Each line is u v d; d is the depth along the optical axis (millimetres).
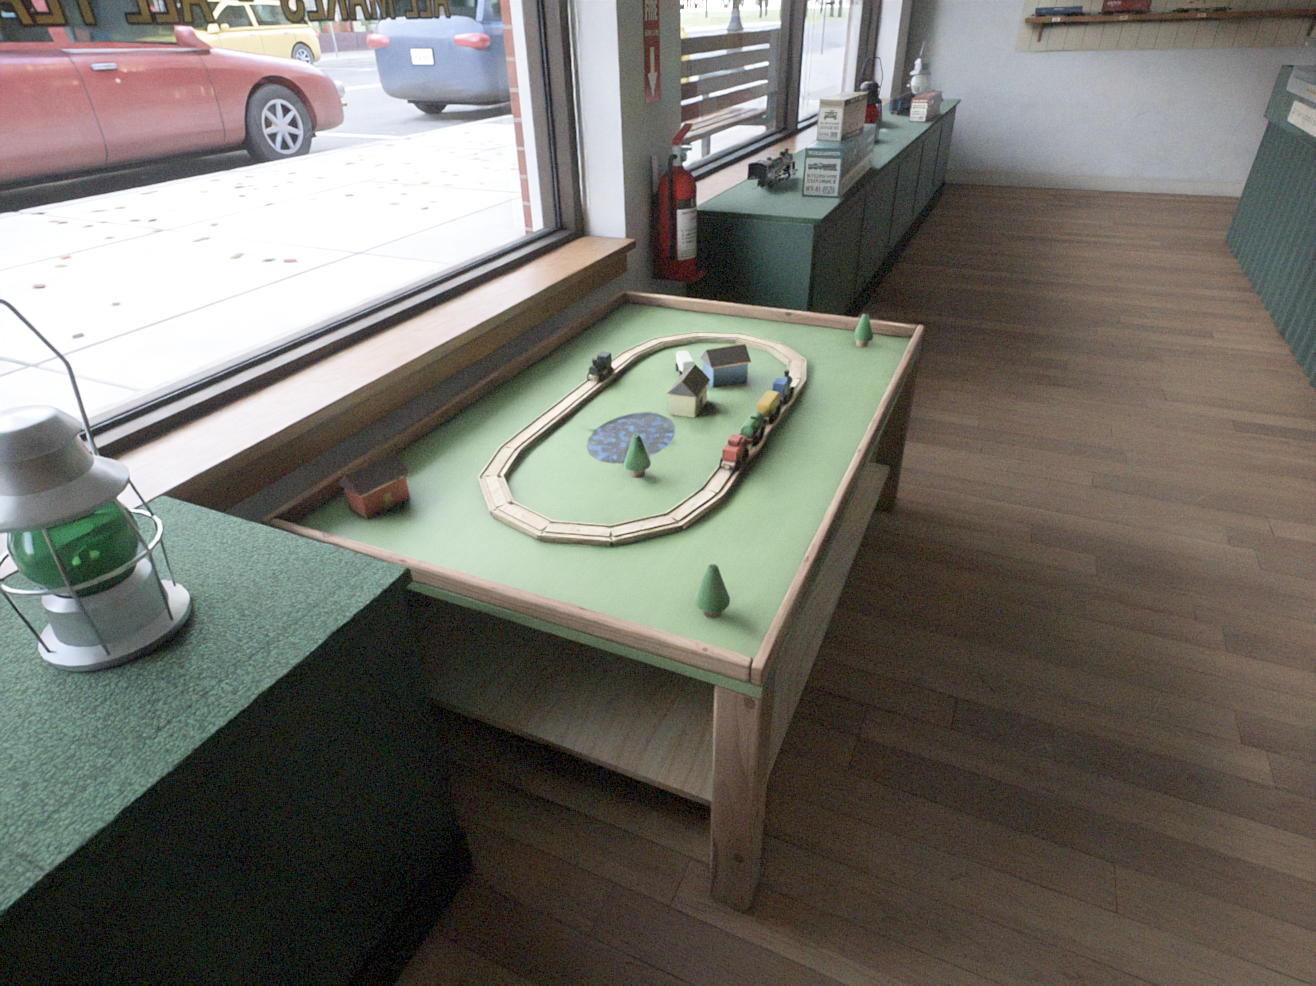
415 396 1484
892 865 1179
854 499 1803
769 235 2396
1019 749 1357
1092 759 1336
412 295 1693
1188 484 2081
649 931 1103
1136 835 1214
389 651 910
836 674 1518
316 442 1286
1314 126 2967
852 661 1547
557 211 2154
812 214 2353
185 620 809
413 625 1464
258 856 789
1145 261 3843
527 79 2062
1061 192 5269
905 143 3503
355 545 1092
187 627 806
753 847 1050
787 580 1050
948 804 1266
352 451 1383
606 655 1383
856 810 1260
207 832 724
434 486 1283
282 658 763
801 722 1418
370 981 999
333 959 934
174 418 1207
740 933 1098
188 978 740
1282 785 1286
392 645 913
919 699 1459
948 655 1555
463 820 1262
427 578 1050
